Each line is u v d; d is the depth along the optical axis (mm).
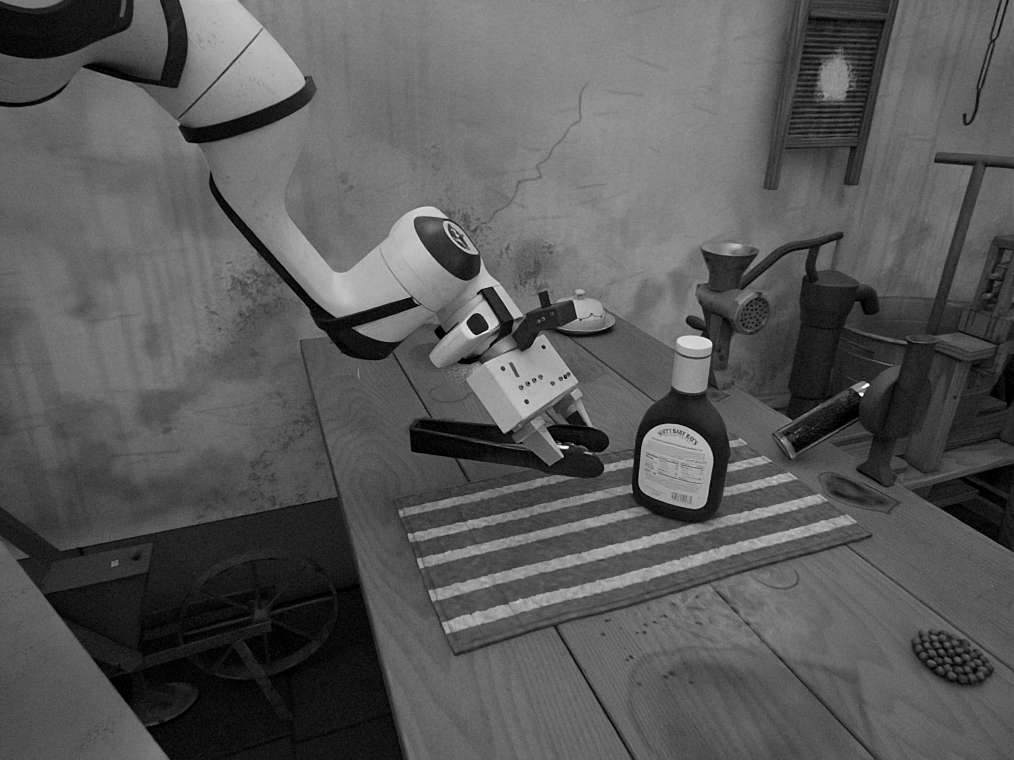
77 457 1411
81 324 1318
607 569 748
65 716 536
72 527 1464
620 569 748
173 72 500
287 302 1446
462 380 1237
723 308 1140
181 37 493
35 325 1290
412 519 831
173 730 1398
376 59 1327
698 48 1565
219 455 1522
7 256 1231
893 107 1838
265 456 1563
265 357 1474
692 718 578
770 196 1803
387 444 1014
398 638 658
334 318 676
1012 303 1466
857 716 582
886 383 860
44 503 1423
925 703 595
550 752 547
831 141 1695
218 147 558
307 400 1548
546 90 1473
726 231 1794
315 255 681
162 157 1259
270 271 1408
